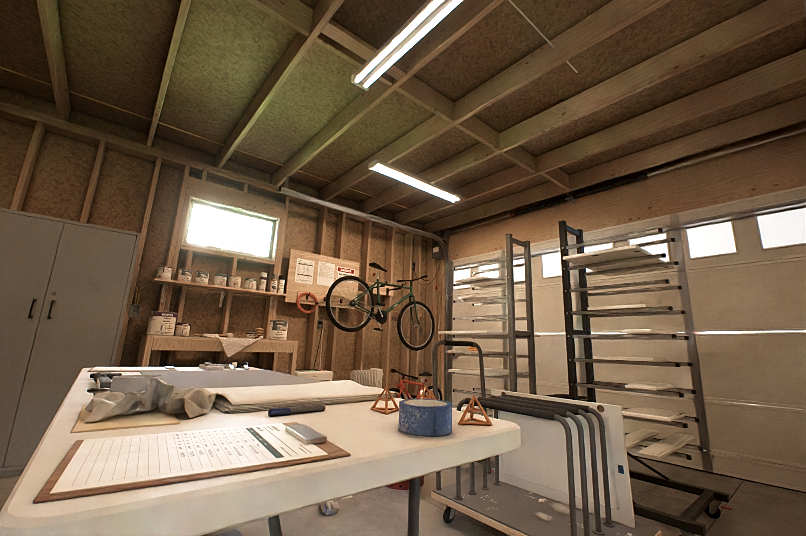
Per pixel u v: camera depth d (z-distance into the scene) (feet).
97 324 8.298
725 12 6.548
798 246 8.370
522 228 14.561
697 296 9.700
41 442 1.640
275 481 1.341
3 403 7.148
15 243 7.607
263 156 12.410
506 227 15.179
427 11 5.950
